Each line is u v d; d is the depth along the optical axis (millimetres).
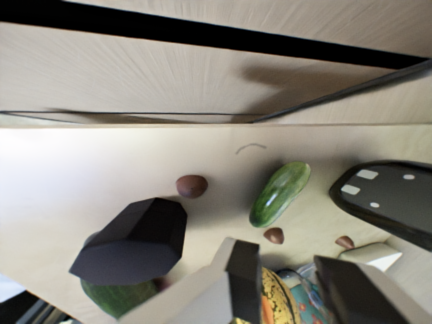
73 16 86
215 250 153
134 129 79
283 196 95
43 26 92
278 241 145
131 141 82
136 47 116
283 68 158
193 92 231
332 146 120
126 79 175
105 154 82
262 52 127
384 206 103
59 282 122
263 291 133
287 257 203
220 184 112
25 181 79
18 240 95
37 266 108
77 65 140
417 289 238
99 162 83
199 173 102
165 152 89
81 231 103
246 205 130
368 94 270
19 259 102
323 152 121
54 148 74
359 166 127
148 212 82
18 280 111
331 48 124
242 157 104
